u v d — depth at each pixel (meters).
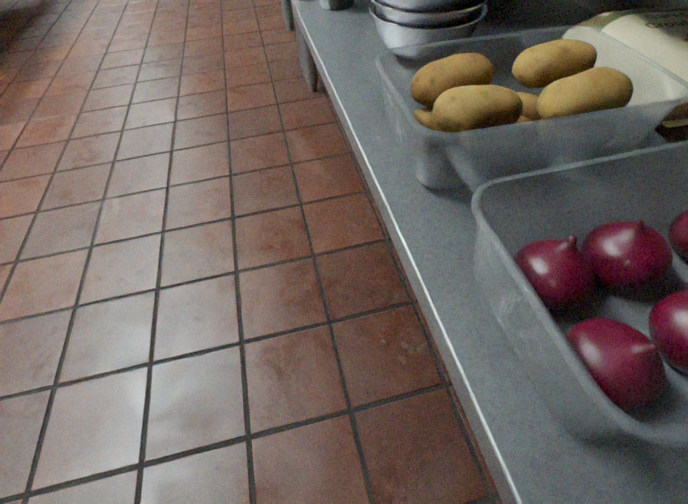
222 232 0.785
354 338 0.618
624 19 0.565
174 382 0.583
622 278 0.331
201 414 0.550
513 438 0.284
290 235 0.771
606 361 0.263
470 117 0.406
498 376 0.316
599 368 0.264
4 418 0.557
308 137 0.993
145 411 0.558
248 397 0.564
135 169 0.939
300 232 0.775
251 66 1.285
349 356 0.599
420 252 0.405
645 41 0.522
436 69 0.459
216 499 0.480
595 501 0.256
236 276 0.712
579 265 0.314
